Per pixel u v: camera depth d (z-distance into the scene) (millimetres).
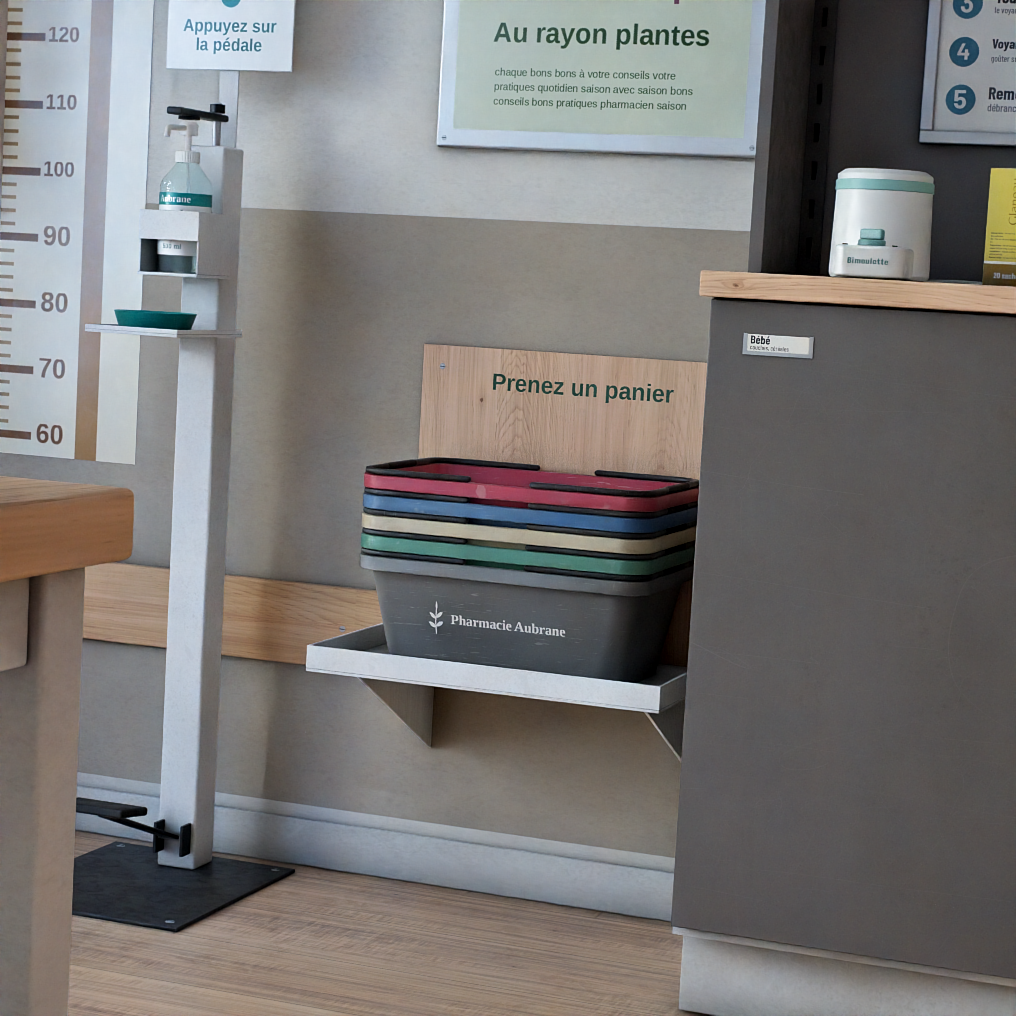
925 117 2985
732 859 2713
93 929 3030
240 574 3424
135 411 3465
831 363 2629
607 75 3157
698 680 2711
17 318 3524
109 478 3490
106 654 3514
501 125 3216
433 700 3331
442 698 3325
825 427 2636
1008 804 2595
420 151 3276
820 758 2667
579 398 3215
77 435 3503
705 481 2690
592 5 3157
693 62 3114
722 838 2715
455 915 3195
